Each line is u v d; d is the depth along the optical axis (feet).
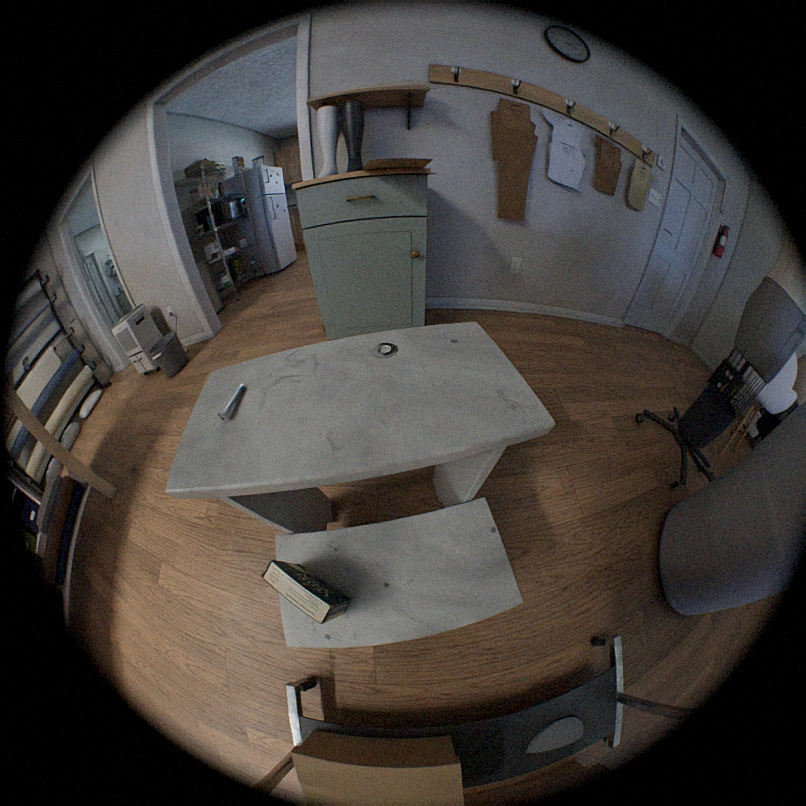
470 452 0.605
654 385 3.237
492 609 0.856
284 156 6.685
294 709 0.535
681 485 1.822
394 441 0.591
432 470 2.281
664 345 4.621
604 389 3.091
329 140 1.590
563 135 1.568
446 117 1.717
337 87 1.067
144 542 1.287
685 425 1.770
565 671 0.844
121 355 3.887
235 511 1.861
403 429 0.616
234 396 0.671
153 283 2.788
